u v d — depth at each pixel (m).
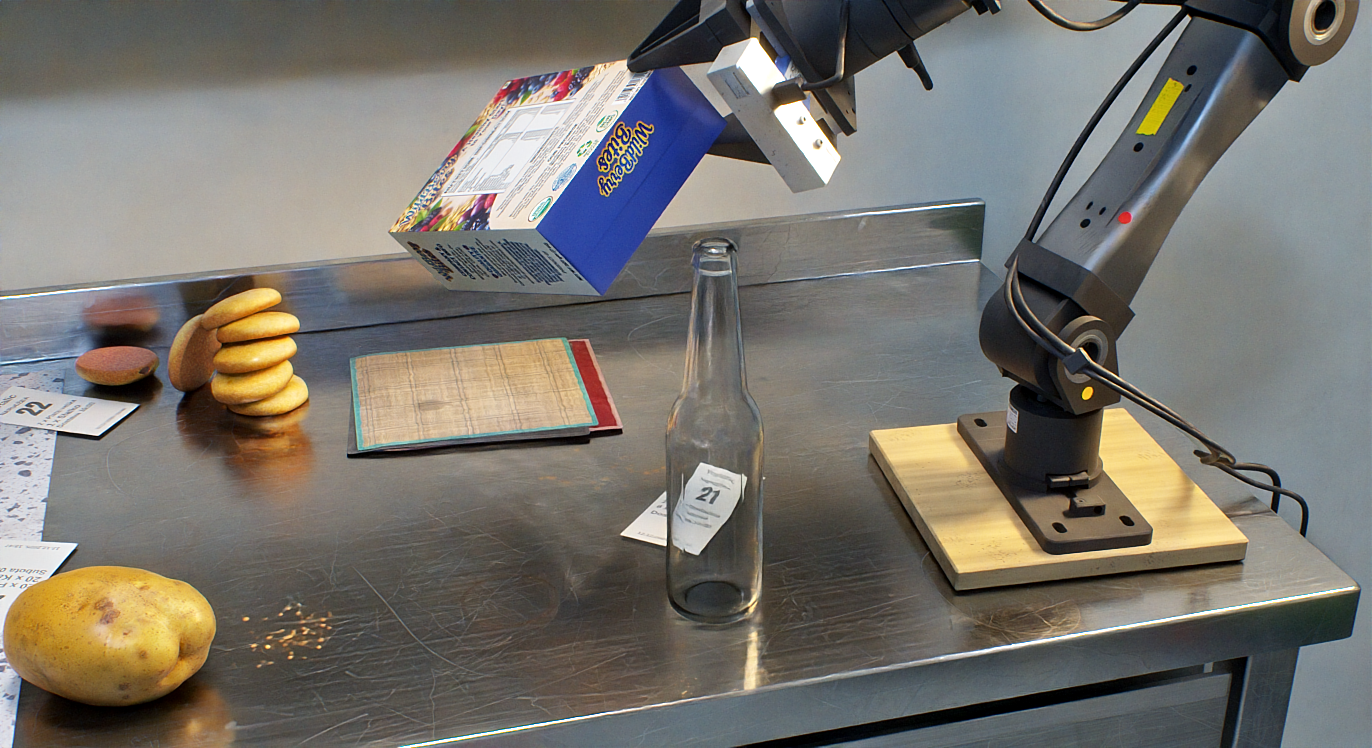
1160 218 1.082
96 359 1.344
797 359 1.394
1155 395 1.748
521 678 0.989
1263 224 1.690
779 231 1.522
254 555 1.112
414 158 1.418
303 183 1.401
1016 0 1.507
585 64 1.423
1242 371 1.766
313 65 1.361
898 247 1.564
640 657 1.008
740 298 1.512
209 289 1.400
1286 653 1.122
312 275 1.419
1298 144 1.659
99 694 0.938
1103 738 1.110
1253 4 1.068
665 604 1.061
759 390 1.341
